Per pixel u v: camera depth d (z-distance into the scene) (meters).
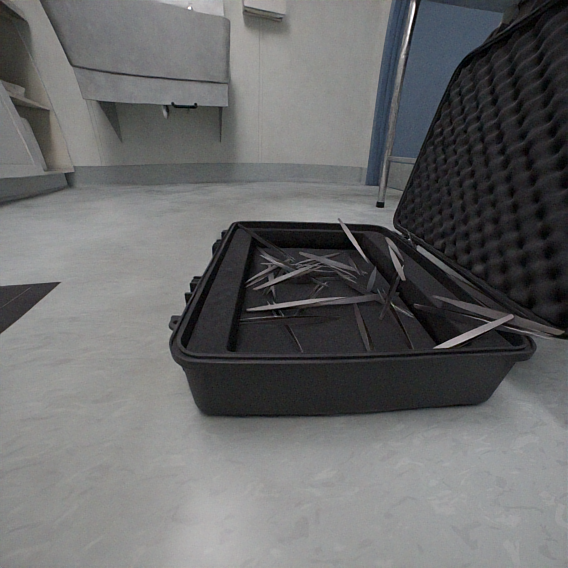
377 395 0.252
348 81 2.056
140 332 0.382
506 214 0.331
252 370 0.215
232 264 0.421
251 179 2.218
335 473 0.218
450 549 0.176
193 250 0.696
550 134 0.302
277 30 1.780
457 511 0.194
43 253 0.647
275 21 1.755
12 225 0.873
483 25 1.329
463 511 0.194
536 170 0.300
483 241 0.359
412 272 0.420
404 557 0.171
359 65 2.021
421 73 1.703
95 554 0.168
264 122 2.044
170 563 0.164
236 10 1.677
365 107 2.187
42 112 1.628
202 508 0.190
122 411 0.261
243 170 2.170
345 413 0.276
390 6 1.830
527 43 0.365
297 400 0.248
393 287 0.386
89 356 0.329
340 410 0.261
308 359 0.222
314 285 0.459
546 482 0.218
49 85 1.605
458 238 0.407
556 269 0.259
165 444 0.233
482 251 0.356
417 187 0.559
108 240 0.756
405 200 0.599
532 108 0.326
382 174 1.299
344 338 0.332
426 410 0.278
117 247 0.704
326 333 0.341
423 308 0.322
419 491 0.205
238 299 0.341
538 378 0.323
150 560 0.165
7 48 1.500
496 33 0.415
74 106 1.672
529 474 0.221
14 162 1.260
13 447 0.225
